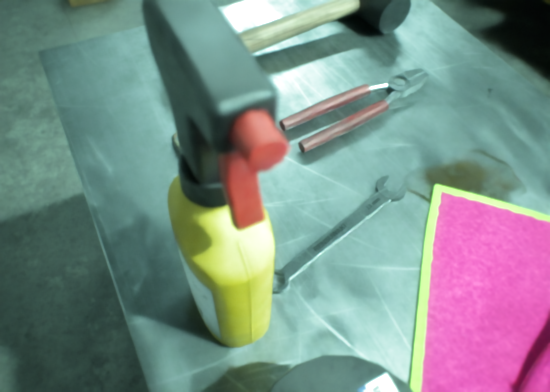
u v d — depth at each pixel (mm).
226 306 265
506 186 442
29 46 1807
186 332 343
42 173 1437
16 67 1729
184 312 352
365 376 259
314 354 338
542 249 400
